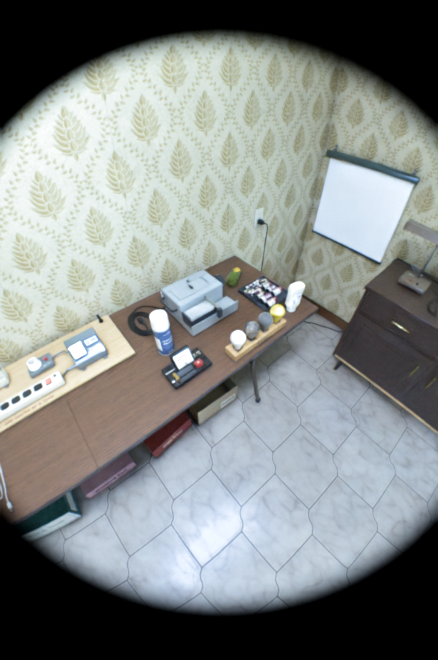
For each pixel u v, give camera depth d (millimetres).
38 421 822
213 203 1228
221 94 920
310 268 2100
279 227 1697
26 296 894
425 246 1346
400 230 1418
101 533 1163
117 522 1205
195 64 786
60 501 1128
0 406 804
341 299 2004
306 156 1456
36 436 786
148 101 781
